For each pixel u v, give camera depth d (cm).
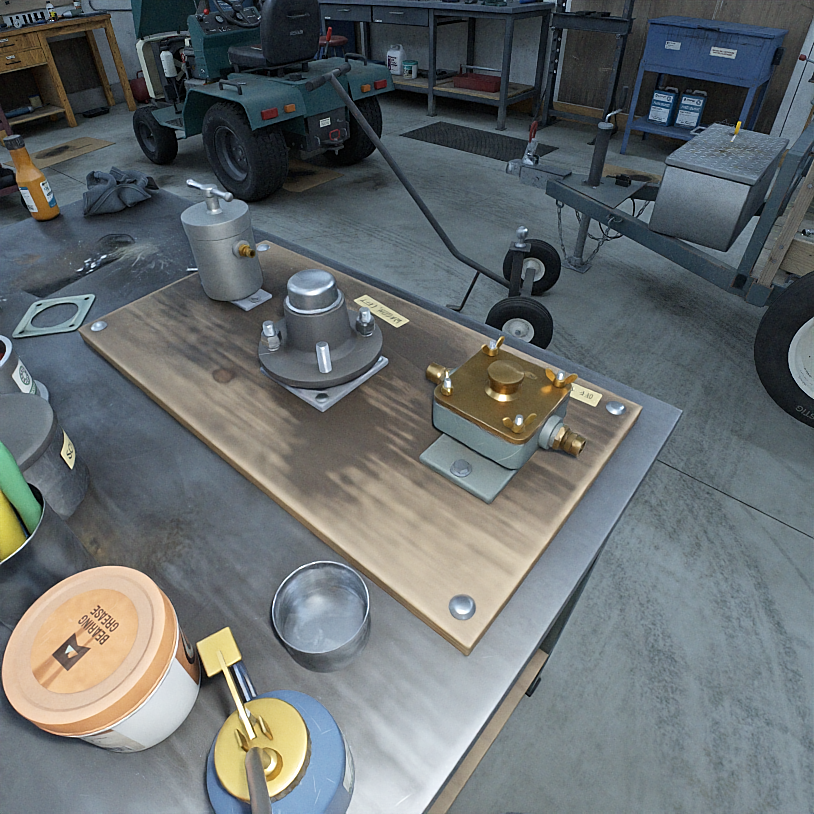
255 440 50.4
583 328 213.8
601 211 209.5
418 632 38.2
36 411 44.5
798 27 313.4
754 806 94.0
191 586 41.1
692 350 202.0
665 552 136.9
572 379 44.9
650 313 221.6
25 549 32.0
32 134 472.7
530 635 37.9
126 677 27.5
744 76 305.5
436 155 380.2
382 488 45.9
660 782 98.2
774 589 127.8
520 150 386.0
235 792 23.4
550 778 99.7
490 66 469.0
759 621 121.8
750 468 157.4
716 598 126.8
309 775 25.4
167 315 67.0
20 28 412.6
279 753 24.7
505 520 43.2
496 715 87.9
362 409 53.3
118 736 29.2
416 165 364.2
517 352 60.0
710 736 103.9
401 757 32.2
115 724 27.4
